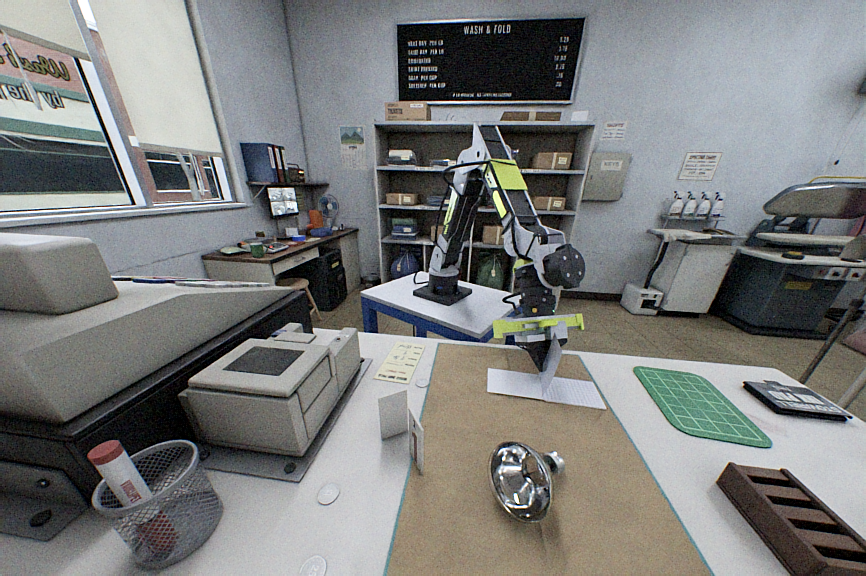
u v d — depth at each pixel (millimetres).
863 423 450
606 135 2759
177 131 1866
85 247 310
